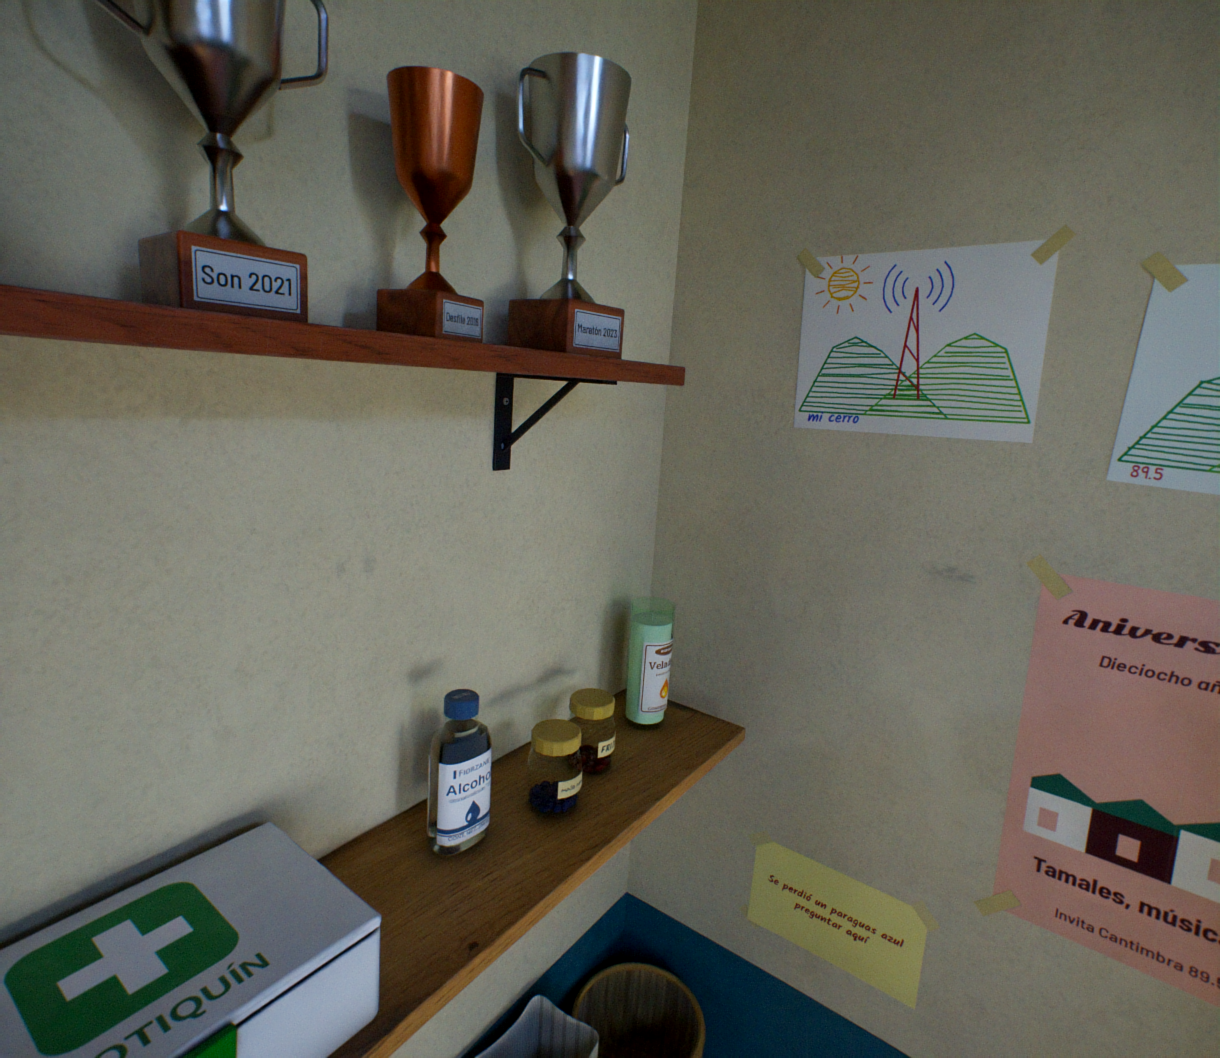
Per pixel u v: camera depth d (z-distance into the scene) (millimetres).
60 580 454
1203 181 671
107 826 502
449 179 521
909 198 815
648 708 935
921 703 870
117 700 493
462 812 661
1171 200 685
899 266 828
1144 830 752
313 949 455
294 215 539
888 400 852
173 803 536
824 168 866
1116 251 712
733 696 1023
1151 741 739
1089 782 775
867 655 903
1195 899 736
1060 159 730
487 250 705
